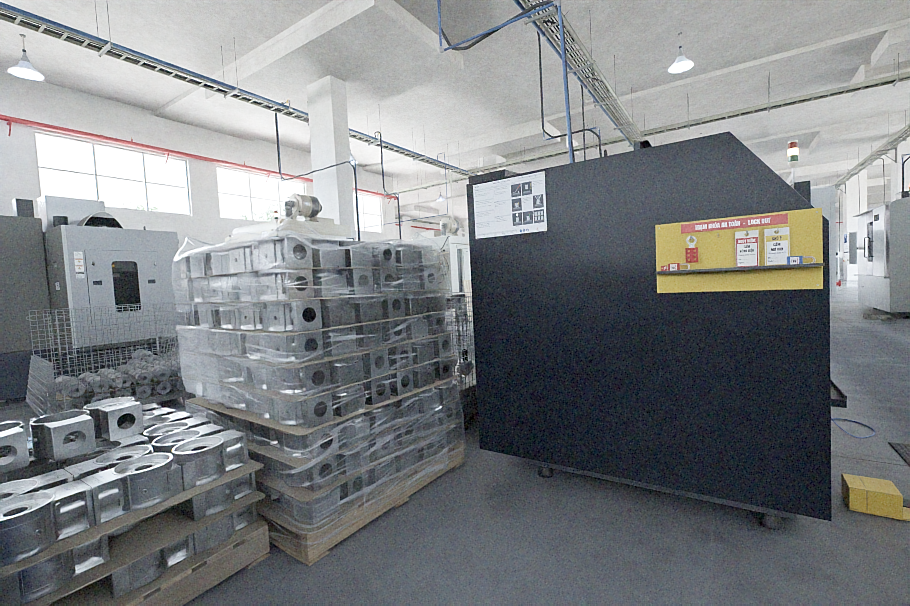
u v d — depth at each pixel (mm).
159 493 1442
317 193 9451
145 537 1476
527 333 2215
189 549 1568
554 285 2114
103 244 4843
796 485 1631
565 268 2077
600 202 1963
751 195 1645
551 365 2153
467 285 11470
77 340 4417
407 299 2292
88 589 1419
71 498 1291
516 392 2275
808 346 1582
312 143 9426
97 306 4547
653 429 1905
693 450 1821
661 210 1824
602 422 2030
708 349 1763
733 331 1710
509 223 2226
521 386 2256
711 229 1719
